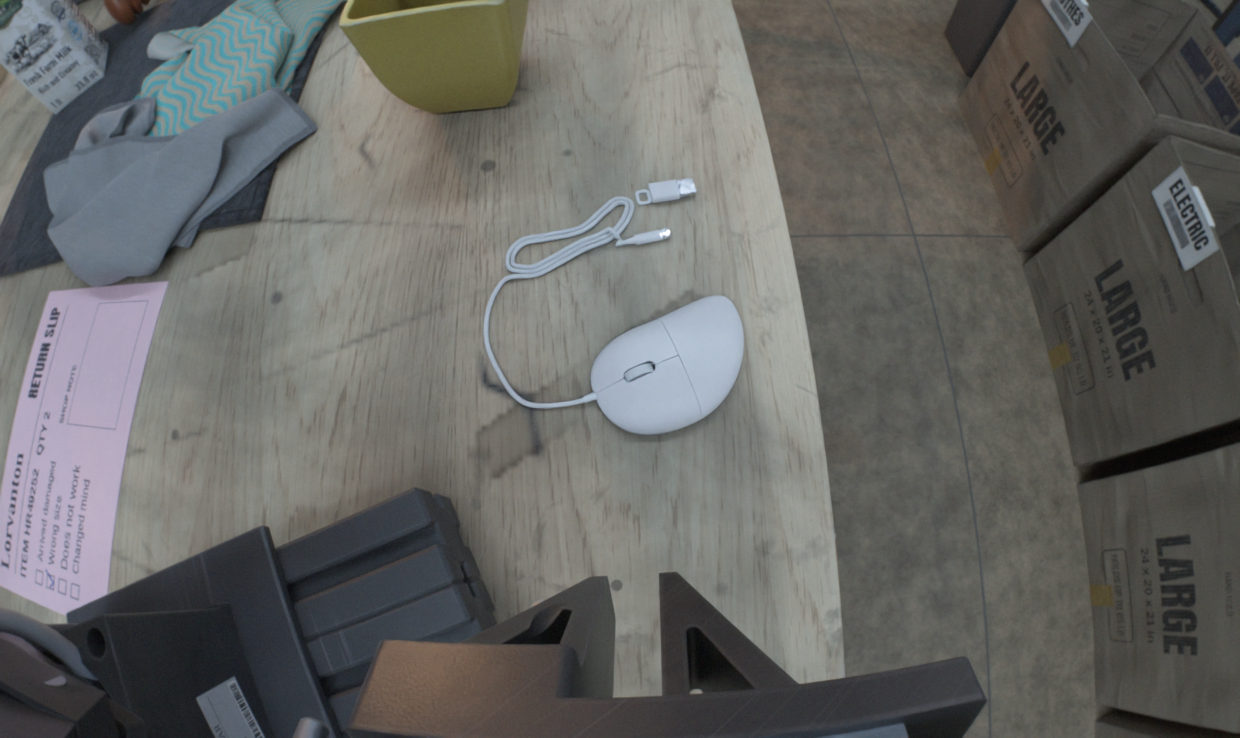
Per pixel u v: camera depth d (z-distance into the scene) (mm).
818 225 1257
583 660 82
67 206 300
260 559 192
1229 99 846
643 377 243
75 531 241
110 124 321
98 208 287
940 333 1156
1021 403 1094
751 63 1439
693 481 242
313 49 345
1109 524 909
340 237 292
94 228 285
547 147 304
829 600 221
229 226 301
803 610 221
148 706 121
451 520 228
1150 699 702
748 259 275
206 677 152
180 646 148
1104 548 917
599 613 103
